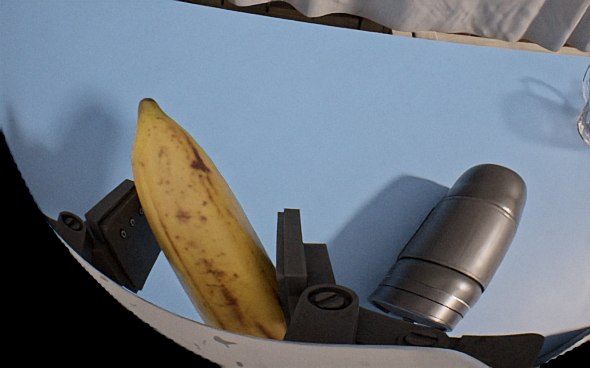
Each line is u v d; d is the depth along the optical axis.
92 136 0.230
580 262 0.233
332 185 0.291
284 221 0.079
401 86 0.416
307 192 0.279
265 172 0.283
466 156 0.350
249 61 0.387
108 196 0.057
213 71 0.359
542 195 0.316
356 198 0.285
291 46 0.424
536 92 0.458
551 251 0.252
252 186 0.267
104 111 0.261
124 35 0.351
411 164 0.330
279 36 0.433
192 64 0.357
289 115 0.344
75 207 0.148
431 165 0.333
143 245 0.060
